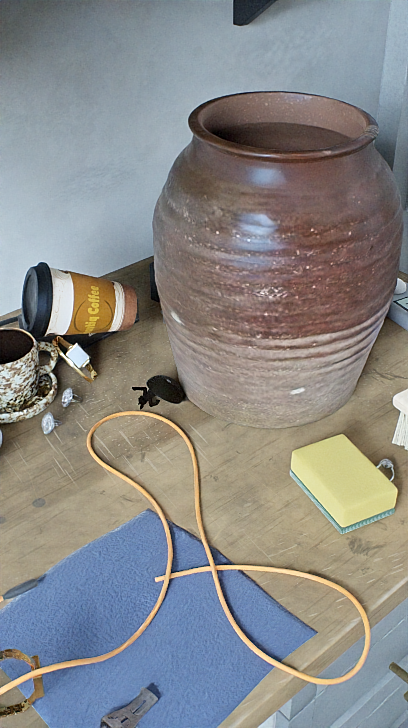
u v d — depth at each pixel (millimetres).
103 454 839
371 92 1376
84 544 740
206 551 725
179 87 1100
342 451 794
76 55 976
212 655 645
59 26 945
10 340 922
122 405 905
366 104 1381
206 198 746
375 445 850
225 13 1098
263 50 1173
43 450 844
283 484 803
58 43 954
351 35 1283
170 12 1039
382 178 768
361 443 853
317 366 807
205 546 731
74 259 1106
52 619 673
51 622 671
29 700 607
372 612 685
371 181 754
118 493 793
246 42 1145
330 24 1241
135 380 943
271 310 755
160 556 728
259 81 1193
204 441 856
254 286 745
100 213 1102
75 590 697
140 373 954
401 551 733
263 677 629
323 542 742
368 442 854
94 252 1124
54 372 956
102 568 717
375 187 755
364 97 1369
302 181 725
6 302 1062
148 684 625
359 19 1279
